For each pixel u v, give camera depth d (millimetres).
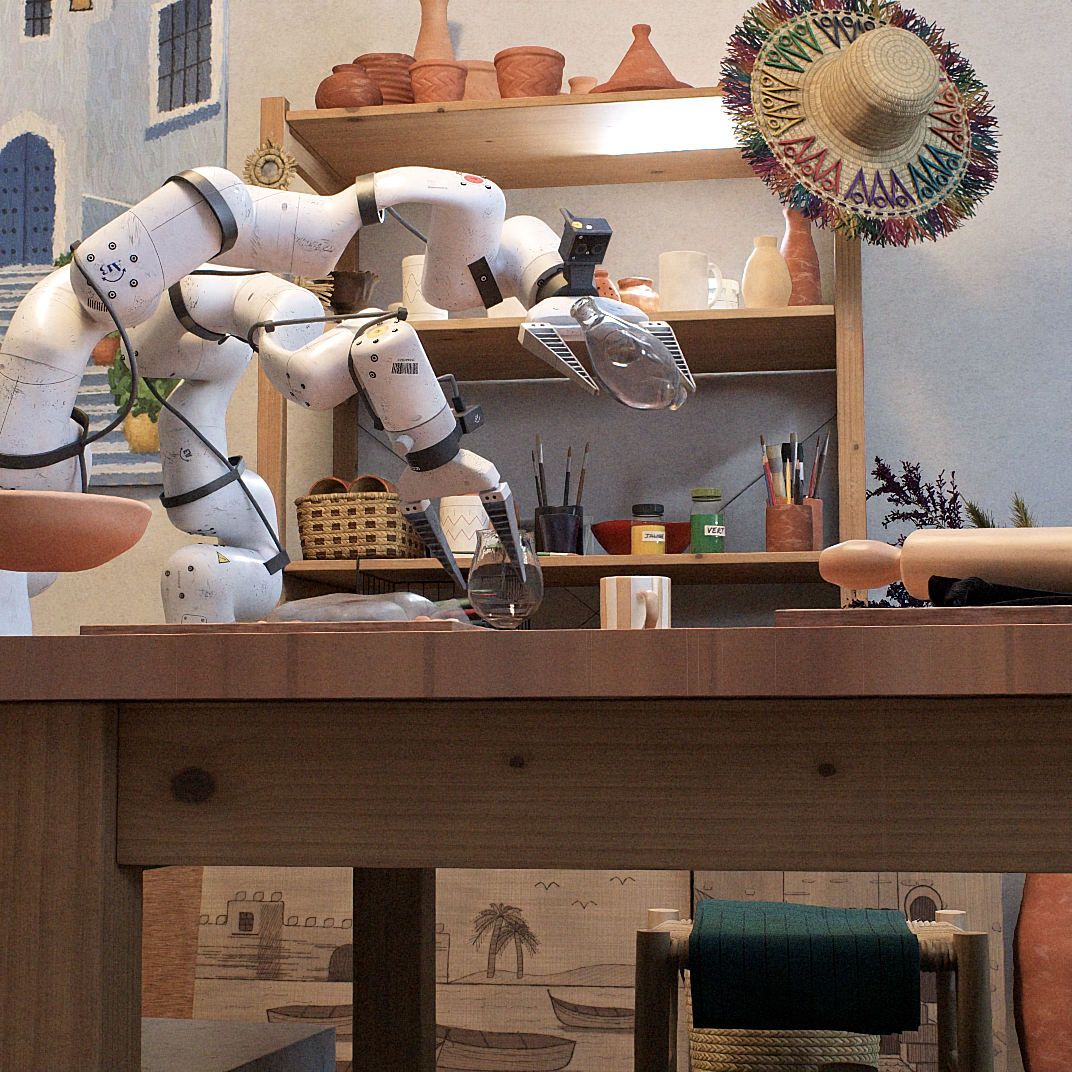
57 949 1268
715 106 3296
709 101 3269
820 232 3714
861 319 3166
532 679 1160
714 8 3787
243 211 1892
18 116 3985
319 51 3916
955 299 3660
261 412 3323
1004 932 3544
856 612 1196
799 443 3615
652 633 1151
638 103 3278
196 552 2401
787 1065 2657
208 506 2422
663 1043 2312
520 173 3700
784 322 3236
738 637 1142
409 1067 2160
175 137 3923
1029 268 3642
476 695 1165
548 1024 3081
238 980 3183
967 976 2275
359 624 1623
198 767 1289
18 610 1914
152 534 3885
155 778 1293
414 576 3432
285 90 3921
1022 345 3632
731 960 2292
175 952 3728
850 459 3149
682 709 1238
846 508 3143
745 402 3709
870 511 3652
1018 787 1200
